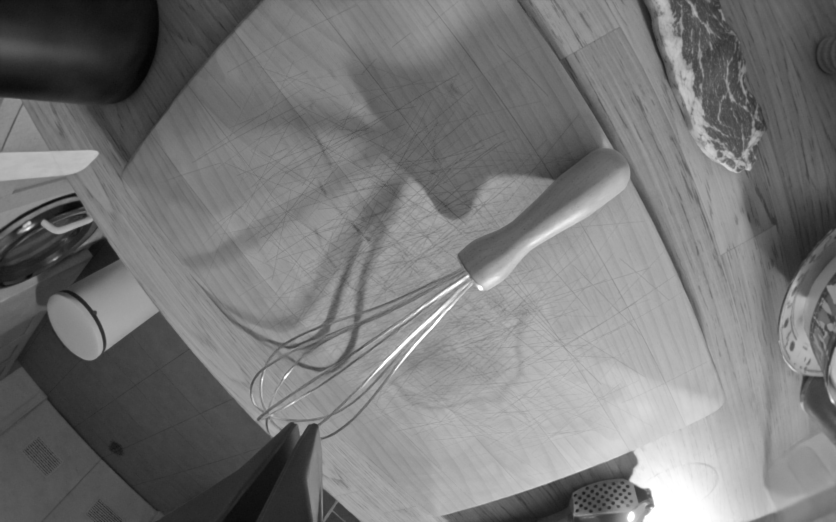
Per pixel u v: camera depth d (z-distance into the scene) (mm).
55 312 1038
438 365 233
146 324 1567
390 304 222
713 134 169
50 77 155
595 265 193
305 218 210
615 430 232
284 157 199
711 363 203
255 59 181
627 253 188
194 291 272
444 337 224
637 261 189
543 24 173
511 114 173
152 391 1752
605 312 202
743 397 232
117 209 257
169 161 211
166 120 201
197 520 71
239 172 206
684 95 165
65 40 148
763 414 234
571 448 243
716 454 255
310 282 225
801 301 189
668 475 270
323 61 177
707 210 192
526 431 243
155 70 212
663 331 201
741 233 192
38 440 1903
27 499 1667
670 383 212
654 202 196
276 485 86
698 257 202
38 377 2015
